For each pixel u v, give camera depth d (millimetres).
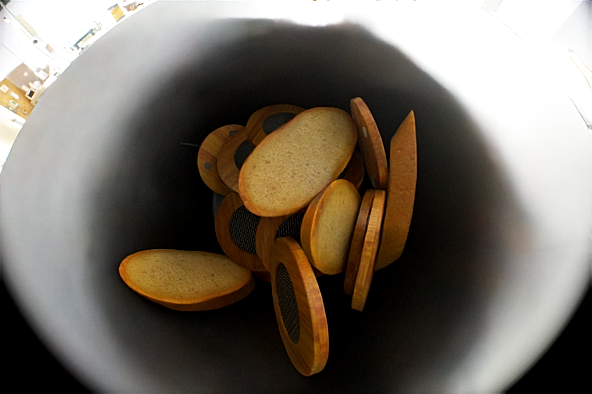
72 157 55
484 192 63
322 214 62
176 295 61
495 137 60
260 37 148
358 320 80
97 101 73
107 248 59
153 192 124
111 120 86
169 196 143
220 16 120
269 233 136
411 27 92
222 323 79
